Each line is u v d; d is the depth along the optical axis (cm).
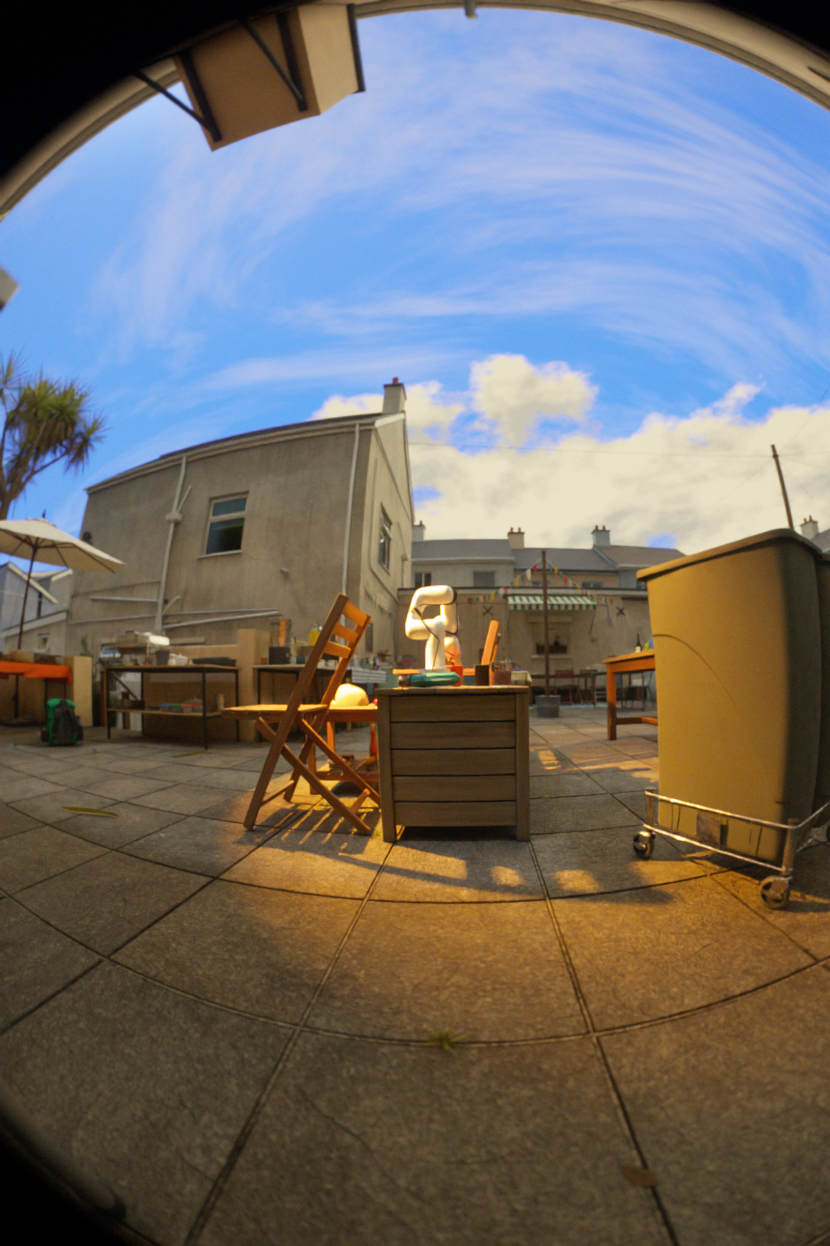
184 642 693.8
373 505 779.5
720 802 88.5
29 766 139.3
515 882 101.5
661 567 105.1
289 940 67.0
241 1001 45.1
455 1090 34.5
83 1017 24.3
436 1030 46.9
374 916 81.7
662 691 108.9
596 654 1098.7
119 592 693.9
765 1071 28.5
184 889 77.0
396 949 69.3
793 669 73.6
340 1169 18.7
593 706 874.8
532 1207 15.5
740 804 83.2
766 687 78.4
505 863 114.4
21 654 245.4
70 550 345.1
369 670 524.5
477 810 132.6
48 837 75.1
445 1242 10.4
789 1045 31.4
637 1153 21.6
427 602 179.0
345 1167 19.2
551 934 75.5
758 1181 11.4
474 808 132.6
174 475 715.2
